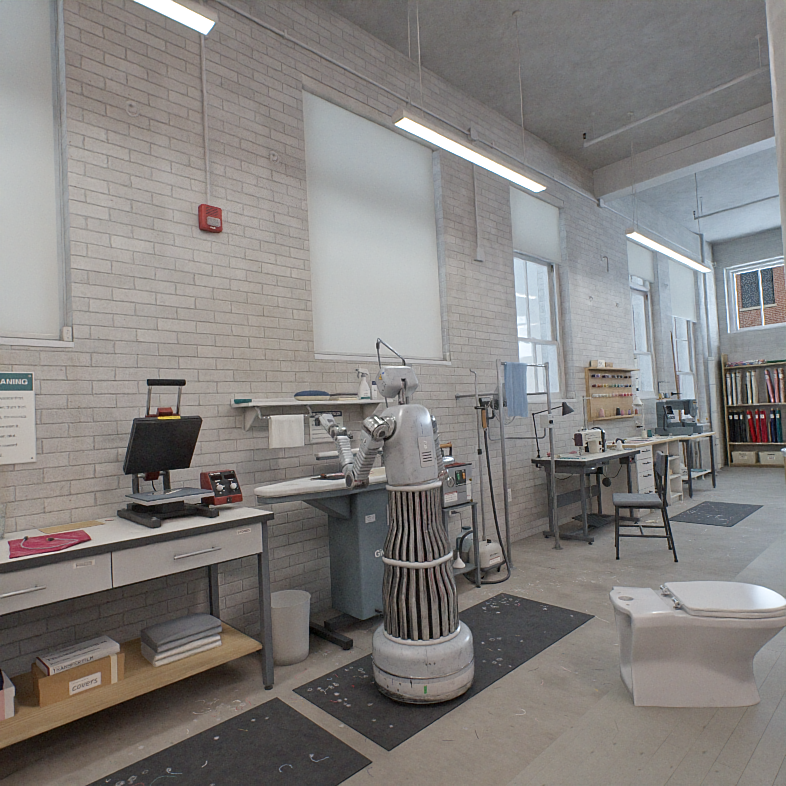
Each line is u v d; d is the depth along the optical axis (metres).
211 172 3.067
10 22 2.467
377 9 3.787
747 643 2.075
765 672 2.378
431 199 4.483
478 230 4.843
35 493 2.390
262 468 3.186
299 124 3.520
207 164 3.025
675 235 8.560
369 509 3.034
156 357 2.793
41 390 2.429
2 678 1.947
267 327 3.264
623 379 6.739
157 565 2.117
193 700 2.386
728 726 2.000
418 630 2.299
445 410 4.380
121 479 2.641
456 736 2.024
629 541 4.751
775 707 2.107
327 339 3.638
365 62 3.973
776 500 6.273
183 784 1.823
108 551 1.988
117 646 2.190
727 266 9.830
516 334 5.180
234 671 2.645
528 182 3.836
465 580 3.887
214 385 3.006
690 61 4.546
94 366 2.586
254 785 1.800
